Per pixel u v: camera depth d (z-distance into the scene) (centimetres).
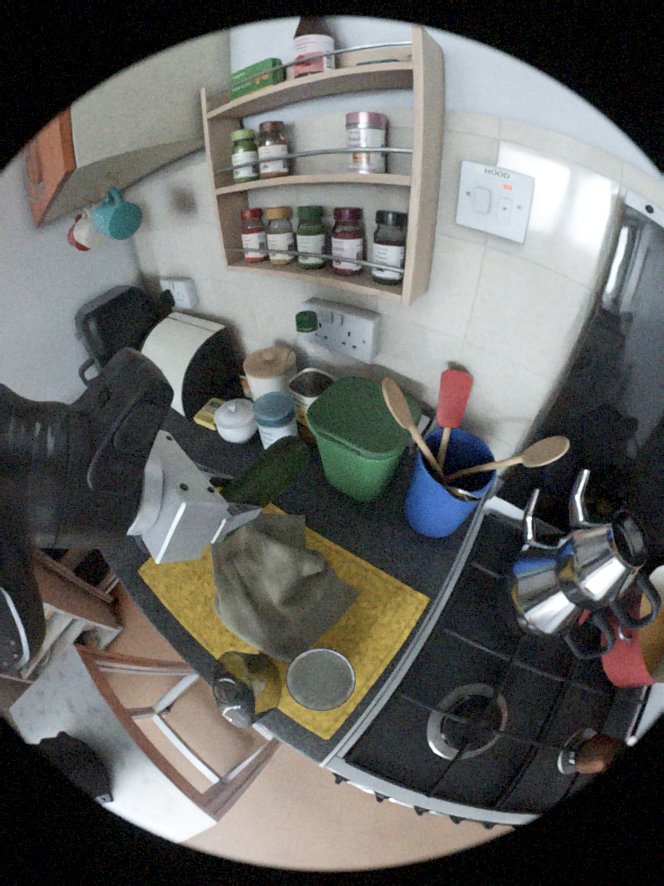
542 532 46.1
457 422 43.7
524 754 22.0
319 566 44.6
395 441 41.0
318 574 44.7
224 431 59.7
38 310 55.0
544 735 22.1
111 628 96.5
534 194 20.5
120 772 20.0
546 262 25.5
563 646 33.9
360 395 47.3
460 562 46.9
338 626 40.2
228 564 43.4
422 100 14.7
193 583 44.2
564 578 26.3
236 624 38.3
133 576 44.3
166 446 21.5
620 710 20.1
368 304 46.4
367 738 27.2
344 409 45.3
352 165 25.8
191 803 19.3
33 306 52.7
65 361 71.6
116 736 25.7
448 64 11.9
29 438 9.2
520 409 41.6
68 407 12.4
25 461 8.8
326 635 39.2
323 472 59.4
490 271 31.2
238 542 48.3
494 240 27.9
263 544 45.7
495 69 9.7
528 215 21.0
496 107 14.5
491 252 29.3
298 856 33.4
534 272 27.4
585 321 26.6
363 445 40.7
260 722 30.0
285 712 31.1
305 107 24.9
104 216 33.0
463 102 16.1
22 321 51.4
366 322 45.2
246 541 46.9
